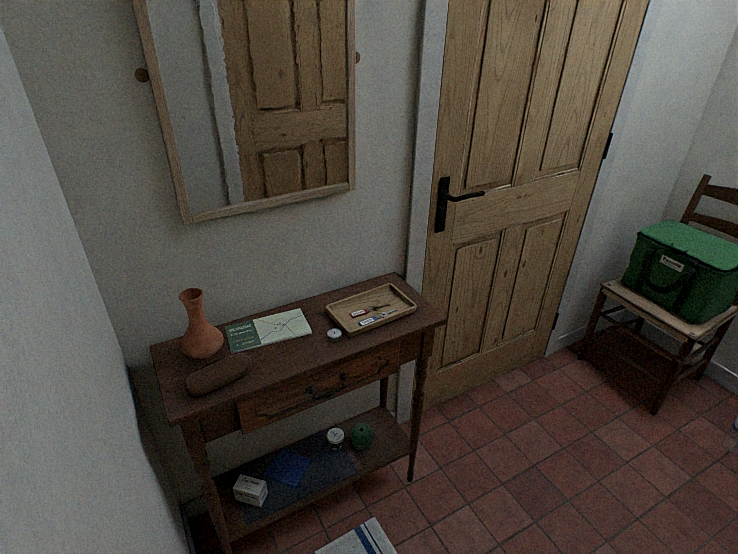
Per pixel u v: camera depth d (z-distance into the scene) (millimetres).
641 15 1516
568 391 2172
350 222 1374
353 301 1389
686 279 1794
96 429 604
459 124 1374
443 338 1876
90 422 580
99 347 845
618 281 2125
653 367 2308
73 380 555
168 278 1183
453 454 1889
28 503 311
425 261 1591
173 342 1244
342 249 1409
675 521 1668
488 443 1935
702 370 2192
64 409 475
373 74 1182
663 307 1956
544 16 1336
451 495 1743
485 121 1421
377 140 1282
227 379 1105
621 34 1515
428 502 1720
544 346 2302
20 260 475
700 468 1846
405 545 1592
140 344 1236
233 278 1275
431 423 2014
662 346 2421
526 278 1941
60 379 494
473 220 1607
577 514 1686
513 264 1845
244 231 1222
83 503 442
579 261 2065
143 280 1154
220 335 1185
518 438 1955
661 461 1871
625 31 1517
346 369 1249
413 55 1210
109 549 489
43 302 520
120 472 684
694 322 1856
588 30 1442
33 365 414
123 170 1011
